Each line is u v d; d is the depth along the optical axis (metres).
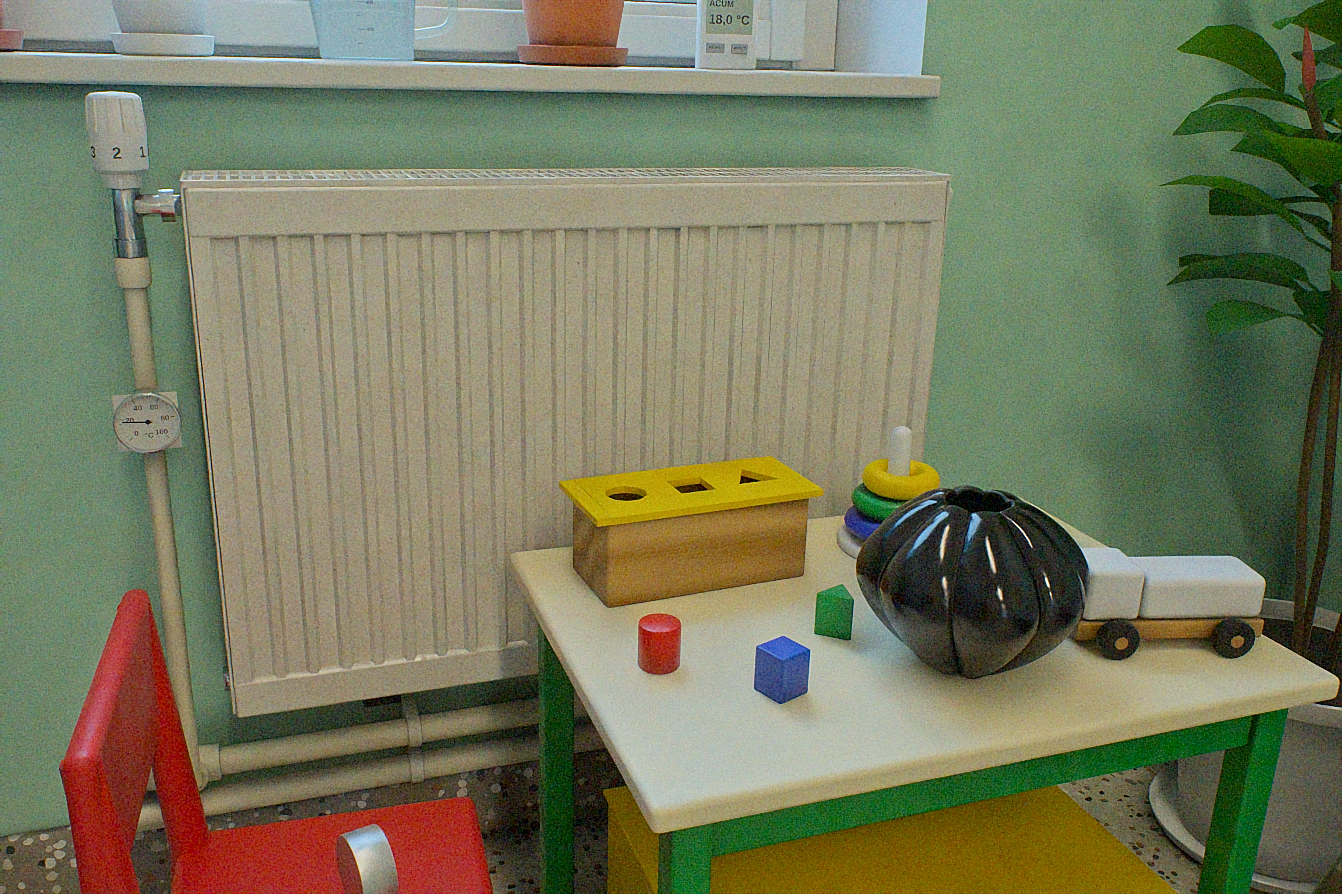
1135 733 0.932
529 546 1.275
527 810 1.526
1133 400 1.670
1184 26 1.510
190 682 1.242
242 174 1.150
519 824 1.529
